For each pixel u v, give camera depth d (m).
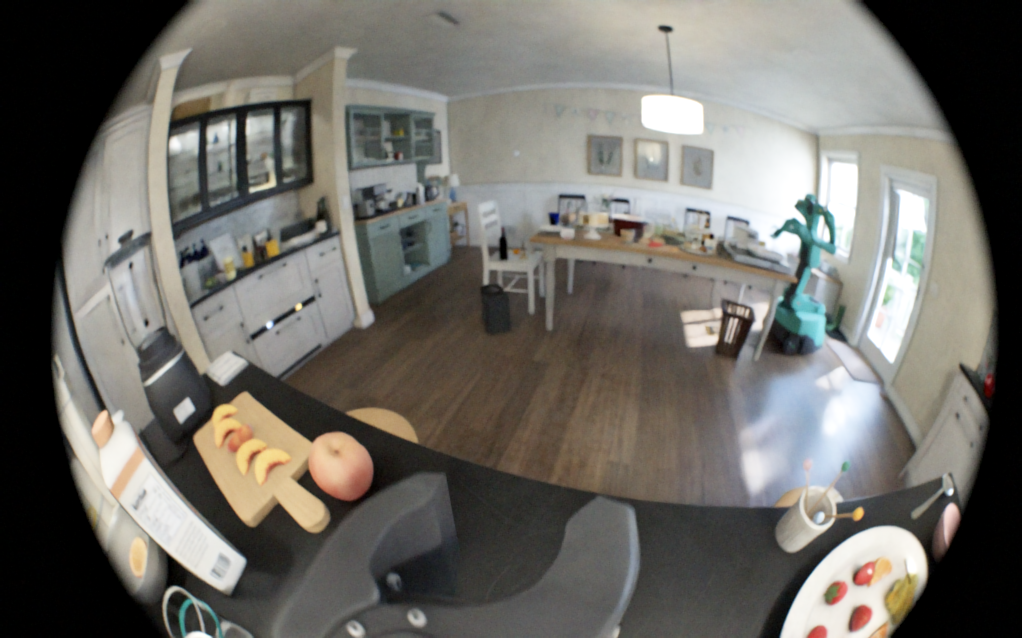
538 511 0.309
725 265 1.786
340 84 1.634
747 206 3.373
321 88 1.606
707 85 2.438
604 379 1.988
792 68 1.109
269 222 1.984
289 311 1.902
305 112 1.690
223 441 0.316
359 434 0.403
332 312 2.345
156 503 0.086
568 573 0.068
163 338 0.286
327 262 2.190
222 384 0.464
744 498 1.092
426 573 0.100
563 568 0.070
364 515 0.086
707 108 2.913
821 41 0.497
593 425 1.642
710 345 2.289
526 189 4.373
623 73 2.724
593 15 1.380
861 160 1.479
